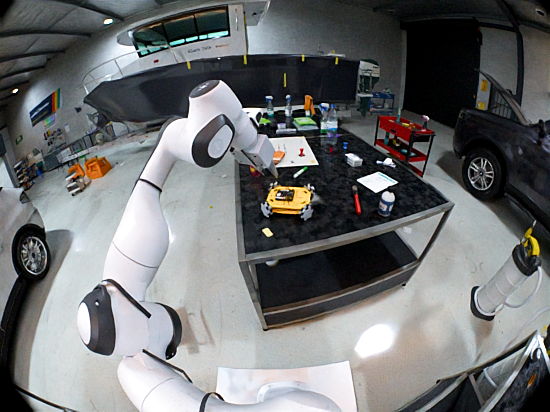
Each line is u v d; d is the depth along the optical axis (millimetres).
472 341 649
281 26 5689
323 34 6052
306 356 932
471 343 641
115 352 162
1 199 614
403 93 7663
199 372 828
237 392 357
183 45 2846
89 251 1634
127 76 2685
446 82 4975
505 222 1469
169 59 2929
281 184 1056
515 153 1166
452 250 1402
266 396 314
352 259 1182
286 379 393
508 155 1285
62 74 3992
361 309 1157
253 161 537
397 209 811
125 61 5011
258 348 995
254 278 1123
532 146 861
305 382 380
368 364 816
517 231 1268
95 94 2834
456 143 2269
